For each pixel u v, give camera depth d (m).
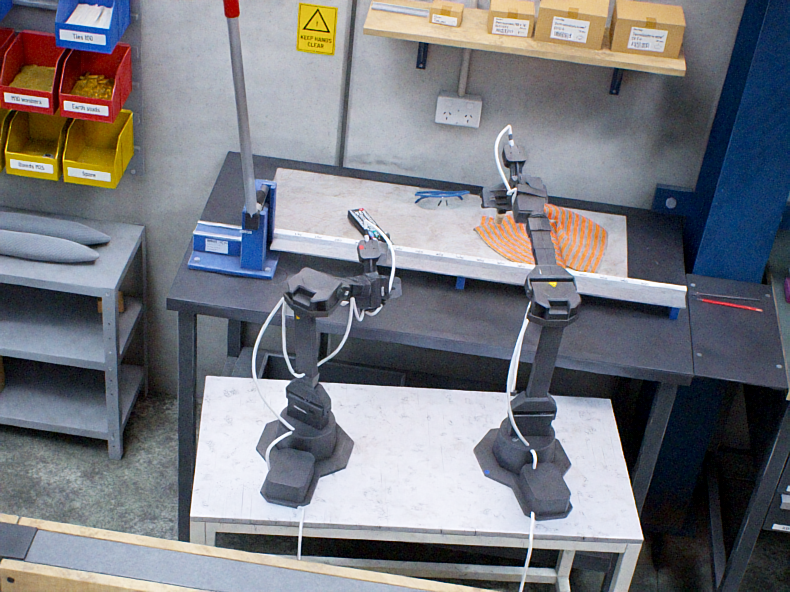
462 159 3.797
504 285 3.463
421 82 3.673
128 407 4.242
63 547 1.910
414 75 3.663
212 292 3.347
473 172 3.817
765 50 3.181
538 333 3.319
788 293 3.482
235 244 3.424
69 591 1.883
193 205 4.010
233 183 3.737
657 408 3.356
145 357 4.350
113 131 3.862
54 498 4.061
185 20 3.657
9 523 1.931
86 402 4.245
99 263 3.907
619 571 3.041
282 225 3.594
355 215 3.618
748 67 3.506
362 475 3.064
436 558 3.991
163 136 3.883
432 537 2.974
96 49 3.505
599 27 3.332
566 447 3.188
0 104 3.858
